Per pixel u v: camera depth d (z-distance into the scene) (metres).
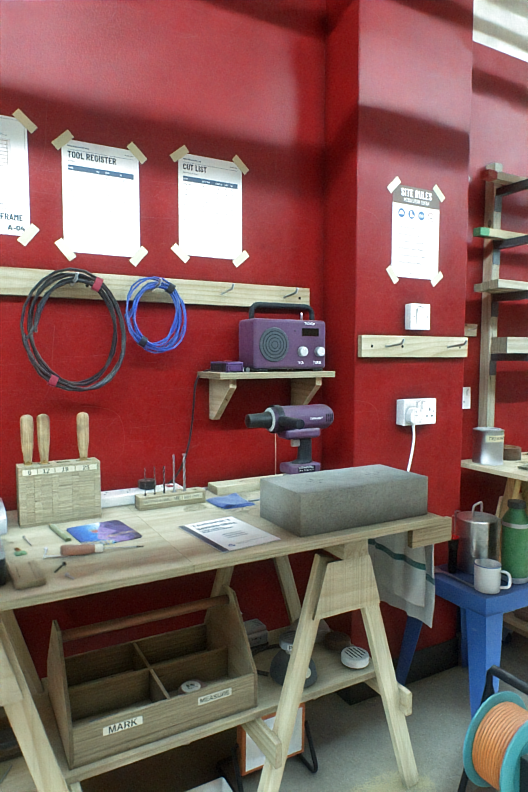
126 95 1.566
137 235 1.606
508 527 1.762
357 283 1.773
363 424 1.823
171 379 1.686
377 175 1.782
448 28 1.885
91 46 1.513
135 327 1.561
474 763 1.415
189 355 1.708
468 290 2.268
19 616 1.522
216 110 1.697
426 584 1.565
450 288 1.970
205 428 1.750
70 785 1.134
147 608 1.698
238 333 1.783
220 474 1.786
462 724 1.776
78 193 1.521
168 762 1.609
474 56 2.197
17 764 1.167
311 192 1.879
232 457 1.802
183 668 1.417
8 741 1.189
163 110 1.619
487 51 2.229
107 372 1.592
